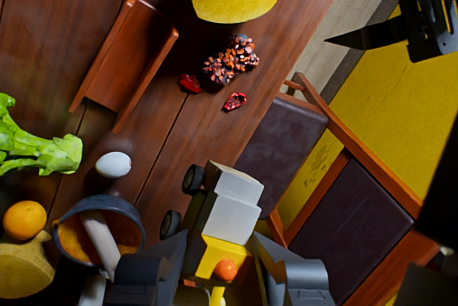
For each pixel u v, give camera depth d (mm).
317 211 952
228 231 224
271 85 563
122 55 494
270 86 563
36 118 535
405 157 942
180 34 501
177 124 575
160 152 599
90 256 624
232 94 555
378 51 1202
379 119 1082
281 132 969
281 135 974
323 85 1426
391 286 713
